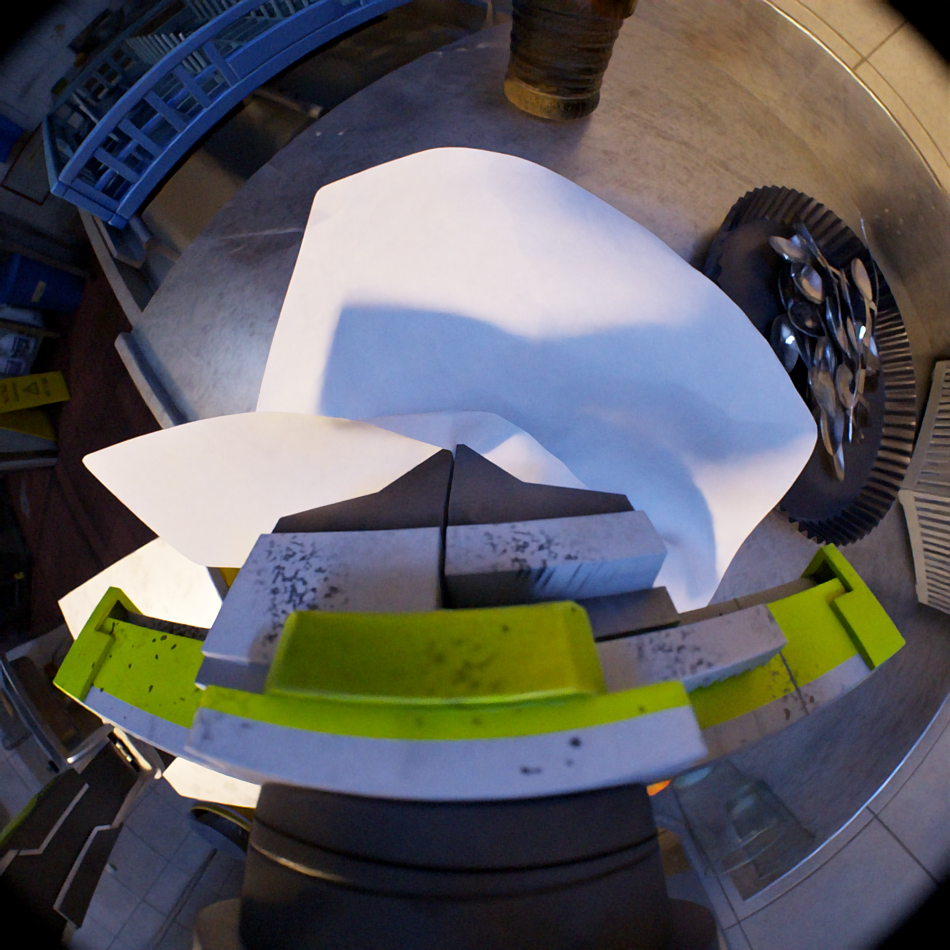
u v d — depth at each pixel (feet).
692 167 0.573
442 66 0.559
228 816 1.696
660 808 0.725
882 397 0.596
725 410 0.422
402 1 0.495
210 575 0.825
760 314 0.599
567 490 0.243
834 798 0.460
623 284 0.383
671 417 0.462
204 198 0.966
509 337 0.417
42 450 3.269
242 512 0.414
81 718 1.757
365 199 0.481
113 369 3.476
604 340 0.405
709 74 0.518
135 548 3.684
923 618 0.587
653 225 0.595
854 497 0.627
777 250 0.524
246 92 0.549
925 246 0.356
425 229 0.420
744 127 0.541
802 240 0.509
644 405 0.457
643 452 0.553
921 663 0.488
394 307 0.464
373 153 0.593
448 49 0.550
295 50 0.507
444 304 0.427
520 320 0.404
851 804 0.376
